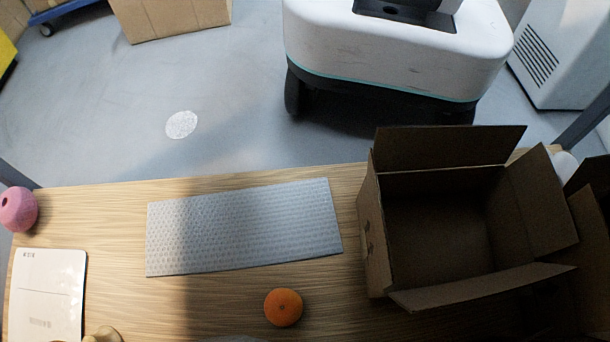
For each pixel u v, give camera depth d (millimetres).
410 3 466
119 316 416
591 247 261
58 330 380
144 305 430
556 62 710
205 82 918
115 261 466
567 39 639
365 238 444
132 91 912
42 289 416
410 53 495
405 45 483
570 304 294
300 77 648
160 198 532
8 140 826
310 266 471
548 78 761
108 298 430
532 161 376
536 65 807
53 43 1143
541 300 359
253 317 428
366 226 440
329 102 865
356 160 765
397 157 404
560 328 304
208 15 1015
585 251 273
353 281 457
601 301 230
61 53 1083
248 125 825
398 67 531
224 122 832
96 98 905
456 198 523
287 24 553
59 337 373
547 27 711
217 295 445
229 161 766
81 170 754
